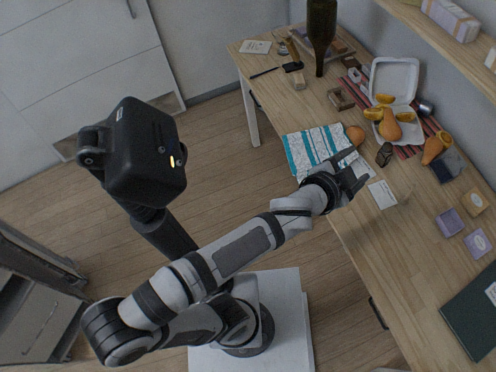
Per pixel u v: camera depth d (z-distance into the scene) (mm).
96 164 265
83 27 1487
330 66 1320
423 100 1094
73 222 1878
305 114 1176
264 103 1225
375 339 1370
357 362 1317
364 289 1523
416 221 903
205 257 345
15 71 1452
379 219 921
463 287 768
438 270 810
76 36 1506
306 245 1691
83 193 2001
